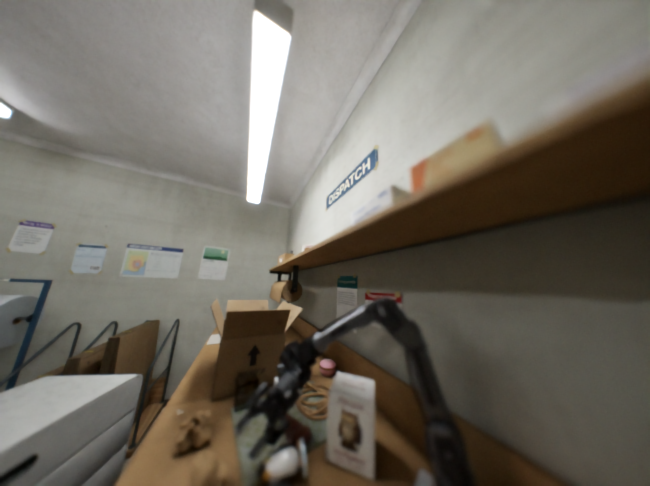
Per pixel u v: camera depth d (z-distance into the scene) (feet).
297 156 5.485
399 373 1.952
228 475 1.162
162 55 3.156
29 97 4.023
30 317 4.155
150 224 6.245
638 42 0.901
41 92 3.899
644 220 0.833
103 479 2.161
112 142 5.260
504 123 1.365
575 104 0.578
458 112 1.703
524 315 1.147
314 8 2.541
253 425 1.703
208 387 2.300
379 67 3.031
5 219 4.845
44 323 4.851
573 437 0.934
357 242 1.788
